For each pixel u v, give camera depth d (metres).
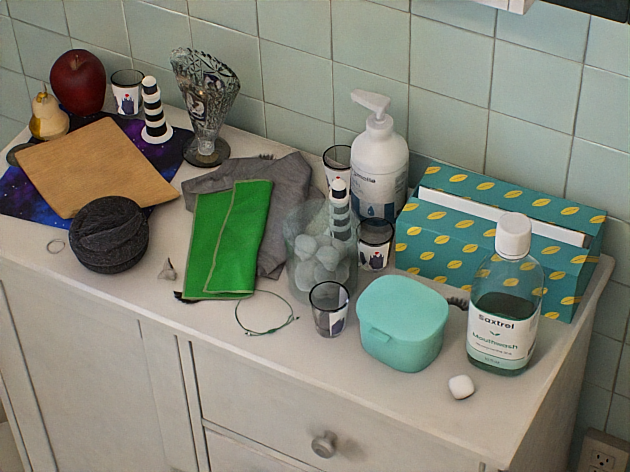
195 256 1.685
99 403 1.891
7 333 1.874
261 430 1.702
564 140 1.609
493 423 1.493
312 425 1.632
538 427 1.646
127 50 1.903
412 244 1.618
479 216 1.601
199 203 1.746
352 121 1.771
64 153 1.818
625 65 1.491
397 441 1.562
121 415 1.882
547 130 1.612
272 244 1.678
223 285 1.641
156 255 1.691
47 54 2.002
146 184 1.766
